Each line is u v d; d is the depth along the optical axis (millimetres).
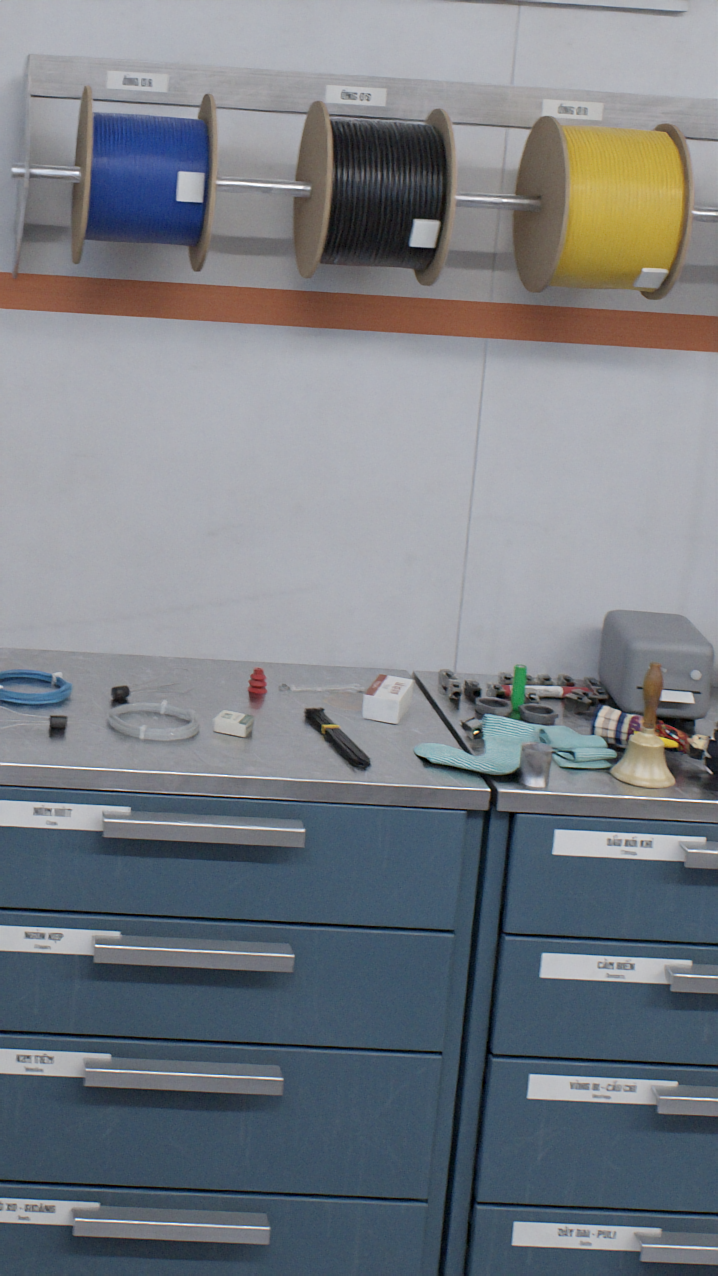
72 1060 2774
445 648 3234
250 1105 2792
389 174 2854
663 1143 2816
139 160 2855
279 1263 2824
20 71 3097
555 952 2775
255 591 3214
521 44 3113
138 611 3213
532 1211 2824
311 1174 2808
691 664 3020
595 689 3125
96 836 2736
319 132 2903
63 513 3189
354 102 3109
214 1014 2773
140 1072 2746
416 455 3192
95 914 2758
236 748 2829
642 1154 2817
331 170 2827
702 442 3202
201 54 3101
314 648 3229
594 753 2862
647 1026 2792
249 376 3168
